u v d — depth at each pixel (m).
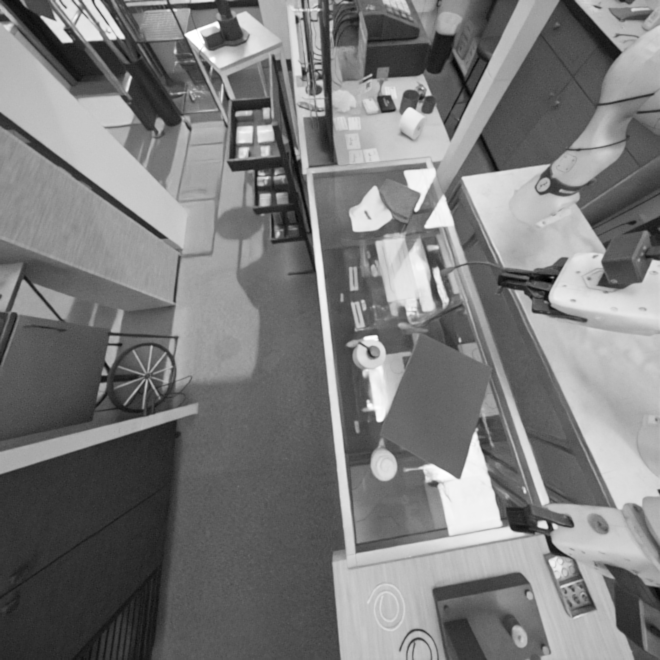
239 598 1.123
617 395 0.549
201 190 1.961
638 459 0.506
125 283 1.240
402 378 0.534
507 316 1.606
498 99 0.581
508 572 0.485
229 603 1.117
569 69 1.329
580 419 0.532
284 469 1.300
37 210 0.896
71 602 0.745
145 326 1.568
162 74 2.475
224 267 1.720
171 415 1.190
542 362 0.595
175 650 1.064
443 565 0.488
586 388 0.554
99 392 1.428
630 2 1.216
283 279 1.690
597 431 0.524
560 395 0.560
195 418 1.383
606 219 1.525
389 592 0.471
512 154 1.783
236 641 1.074
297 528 1.213
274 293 1.653
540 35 1.466
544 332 0.599
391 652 0.445
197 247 1.775
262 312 1.605
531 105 1.582
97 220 1.129
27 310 1.600
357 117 0.921
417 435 0.494
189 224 1.845
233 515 1.230
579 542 0.261
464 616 0.441
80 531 0.792
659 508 0.228
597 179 1.261
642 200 1.343
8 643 0.607
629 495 0.484
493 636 0.432
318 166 0.827
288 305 1.623
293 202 1.022
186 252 1.760
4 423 0.720
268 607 1.113
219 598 1.122
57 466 0.752
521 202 0.693
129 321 1.579
